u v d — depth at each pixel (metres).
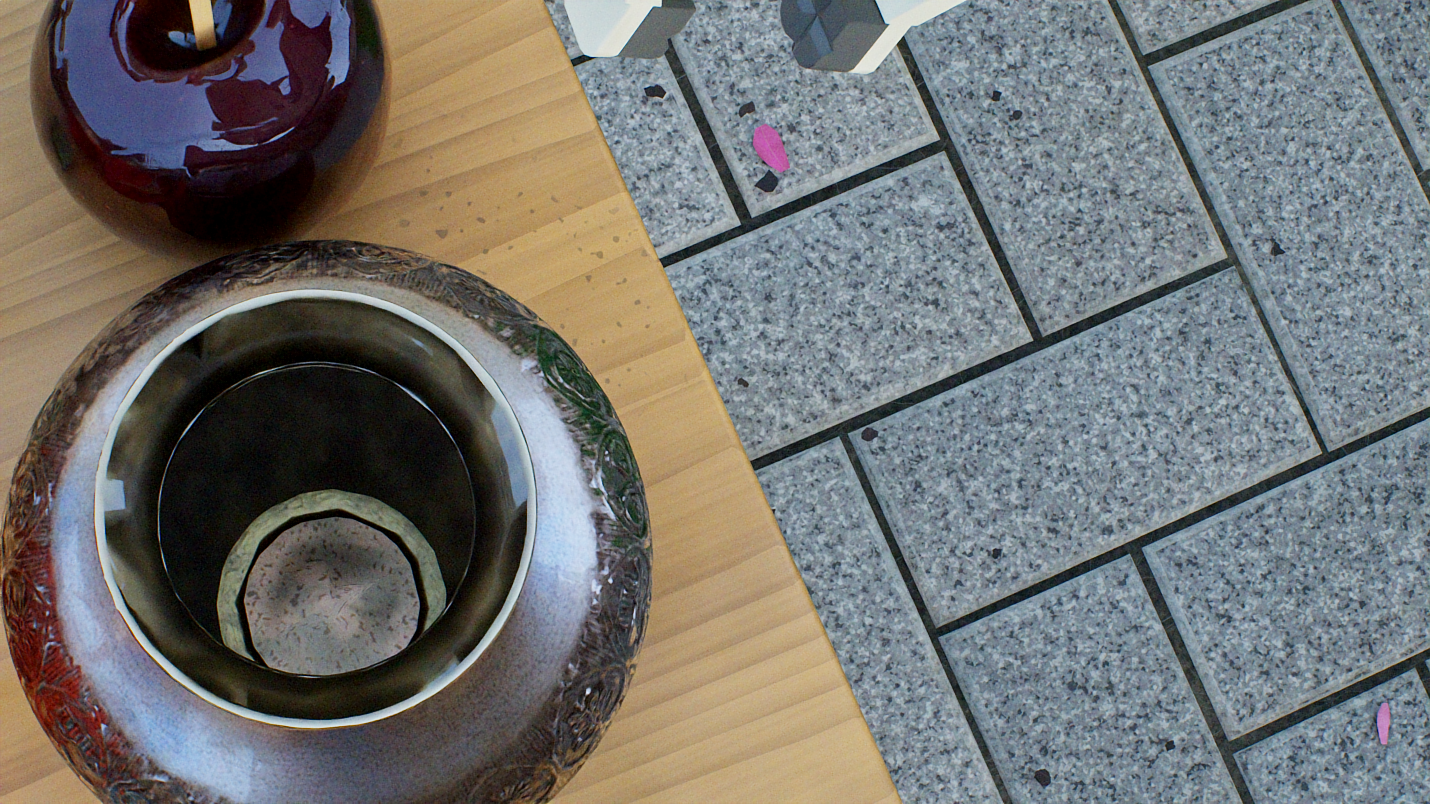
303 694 0.697
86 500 0.738
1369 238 1.730
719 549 0.859
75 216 0.859
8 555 0.752
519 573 0.700
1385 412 1.714
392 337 0.710
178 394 0.706
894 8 0.647
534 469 0.746
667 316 0.868
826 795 0.850
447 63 0.875
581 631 0.747
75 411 0.748
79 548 0.736
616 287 0.869
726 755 0.850
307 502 0.847
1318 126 1.739
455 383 0.710
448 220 0.868
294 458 0.843
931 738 1.664
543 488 0.746
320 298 0.707
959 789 1.660
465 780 0.739
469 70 0.875
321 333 0.711
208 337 0.704
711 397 0.866
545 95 0.876
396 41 0.875
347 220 0.865
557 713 0.746
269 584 0.844
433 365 0.711
